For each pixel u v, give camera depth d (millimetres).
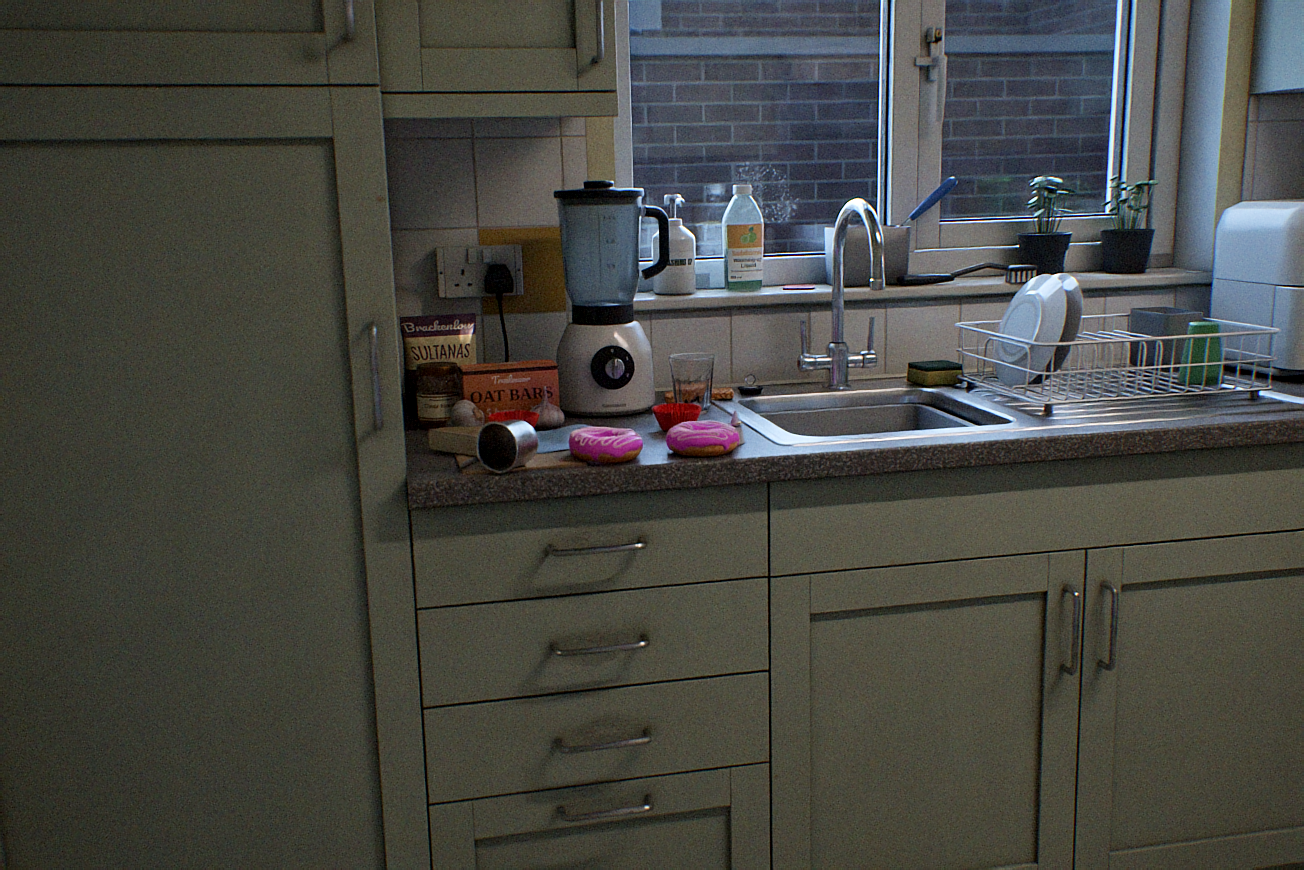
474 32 1809
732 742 1818
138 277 1533
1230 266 2300
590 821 1794
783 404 2187
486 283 2125
